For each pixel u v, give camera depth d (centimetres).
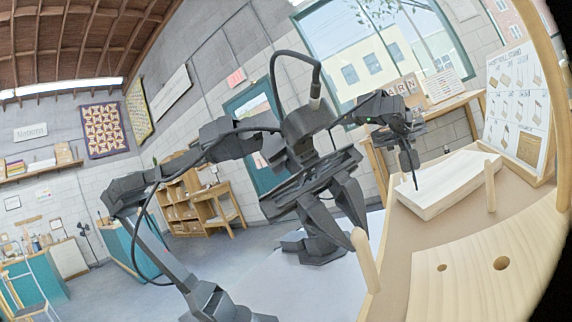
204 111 370.3
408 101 174.6
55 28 231.3
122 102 571.1
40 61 264.1
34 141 321.1
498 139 35.7
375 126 195.4
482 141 48.0
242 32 295.0
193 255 300.2
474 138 144.4
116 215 33.7
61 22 231.7
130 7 321.9
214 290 39.6
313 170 25.7
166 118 448.2
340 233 21.7
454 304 8.3
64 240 296.5
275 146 28.2
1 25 103.9
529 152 18.8
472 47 130.7
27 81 270.9
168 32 400.7
